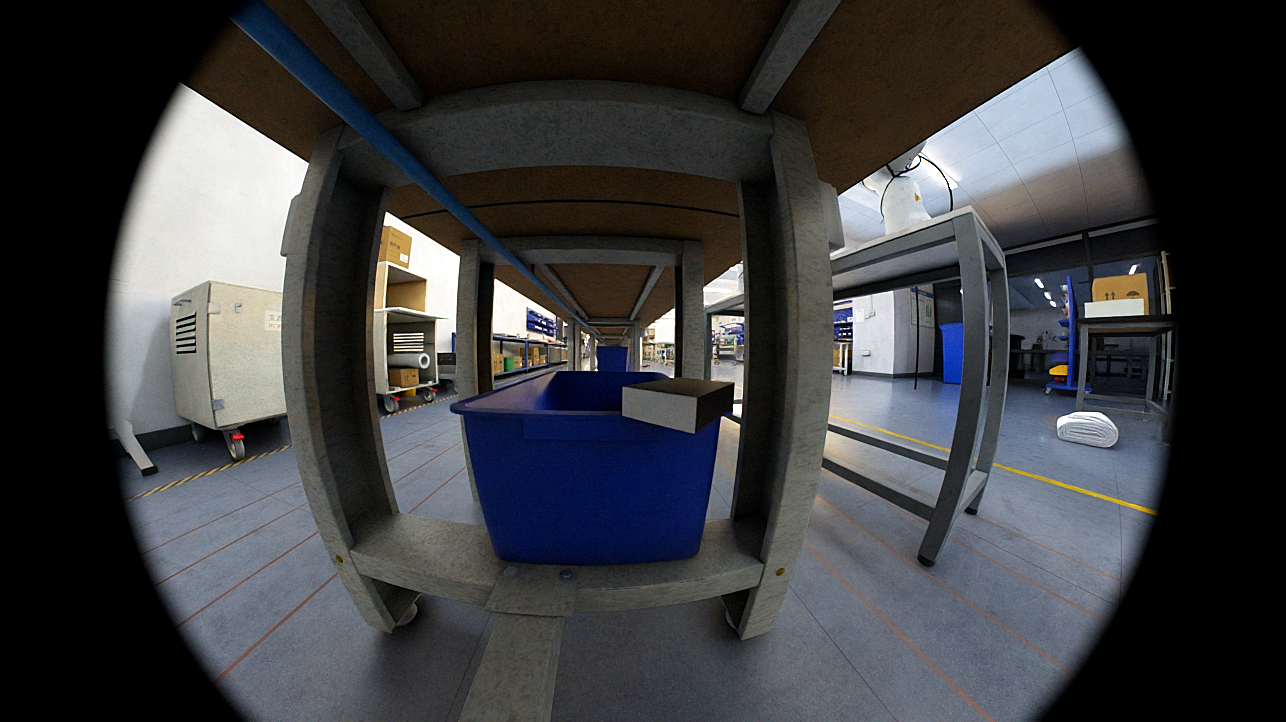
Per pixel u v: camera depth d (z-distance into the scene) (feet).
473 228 1.104
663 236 1.757
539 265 2.169
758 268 0.954
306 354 0.467
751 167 0.804
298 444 0.456
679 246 1.803
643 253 1.816
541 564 0.704
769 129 0.608
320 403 0.590
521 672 0.334
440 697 0.388
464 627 0.730
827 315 0.653
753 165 0.790
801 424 0.661
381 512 0.762
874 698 0.329
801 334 0.643
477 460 0.638
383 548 0.581
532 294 3.582
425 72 0.376
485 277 1.922
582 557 0.707
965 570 0.646
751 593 0.730
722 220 1.465
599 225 1.581
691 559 0.760
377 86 0.348
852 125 0.564
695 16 0.331
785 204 0.636
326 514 0.478
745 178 0.878
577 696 0.528
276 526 0.724
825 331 0.655
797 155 0.617
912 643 0.460
